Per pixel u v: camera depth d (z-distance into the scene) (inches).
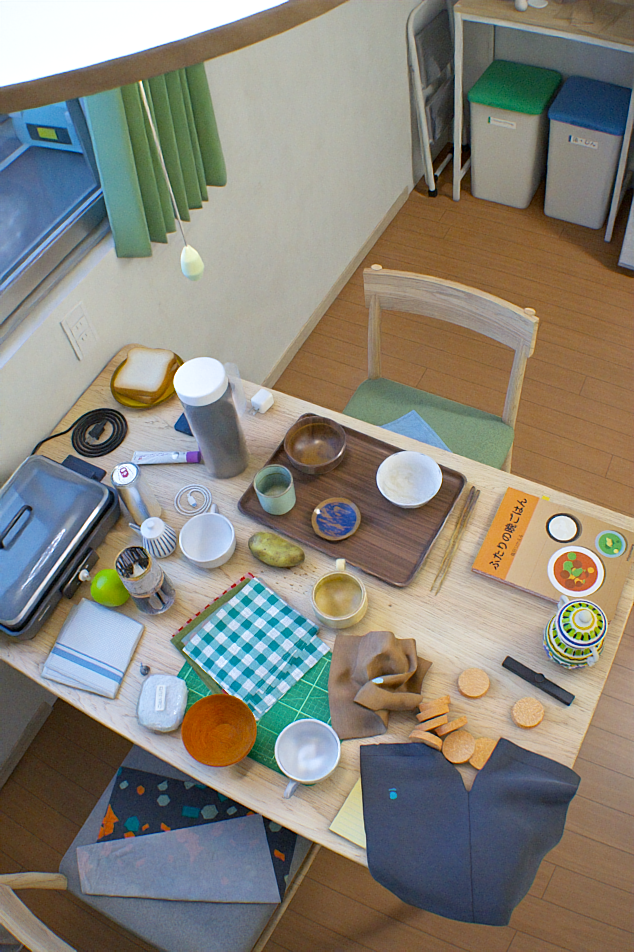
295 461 55.19
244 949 47.48
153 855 51.59
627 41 82.68
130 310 67.71
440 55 106.34
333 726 46.42
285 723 46.98
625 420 90.62
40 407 61.24
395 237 114.12
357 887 64.01
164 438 61.27
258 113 74.03
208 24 14.28
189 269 28.91
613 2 89.24
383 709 45.28
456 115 104.82
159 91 54.83
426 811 42.49
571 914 60.02
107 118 52.31
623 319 100.17
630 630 75.44
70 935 62.76
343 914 62.63
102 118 52.36
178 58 14.42
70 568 52.42
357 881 64.35
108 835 52.71
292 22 15.14
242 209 78.30
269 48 71.06
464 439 70.32
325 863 65.64
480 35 108.37
